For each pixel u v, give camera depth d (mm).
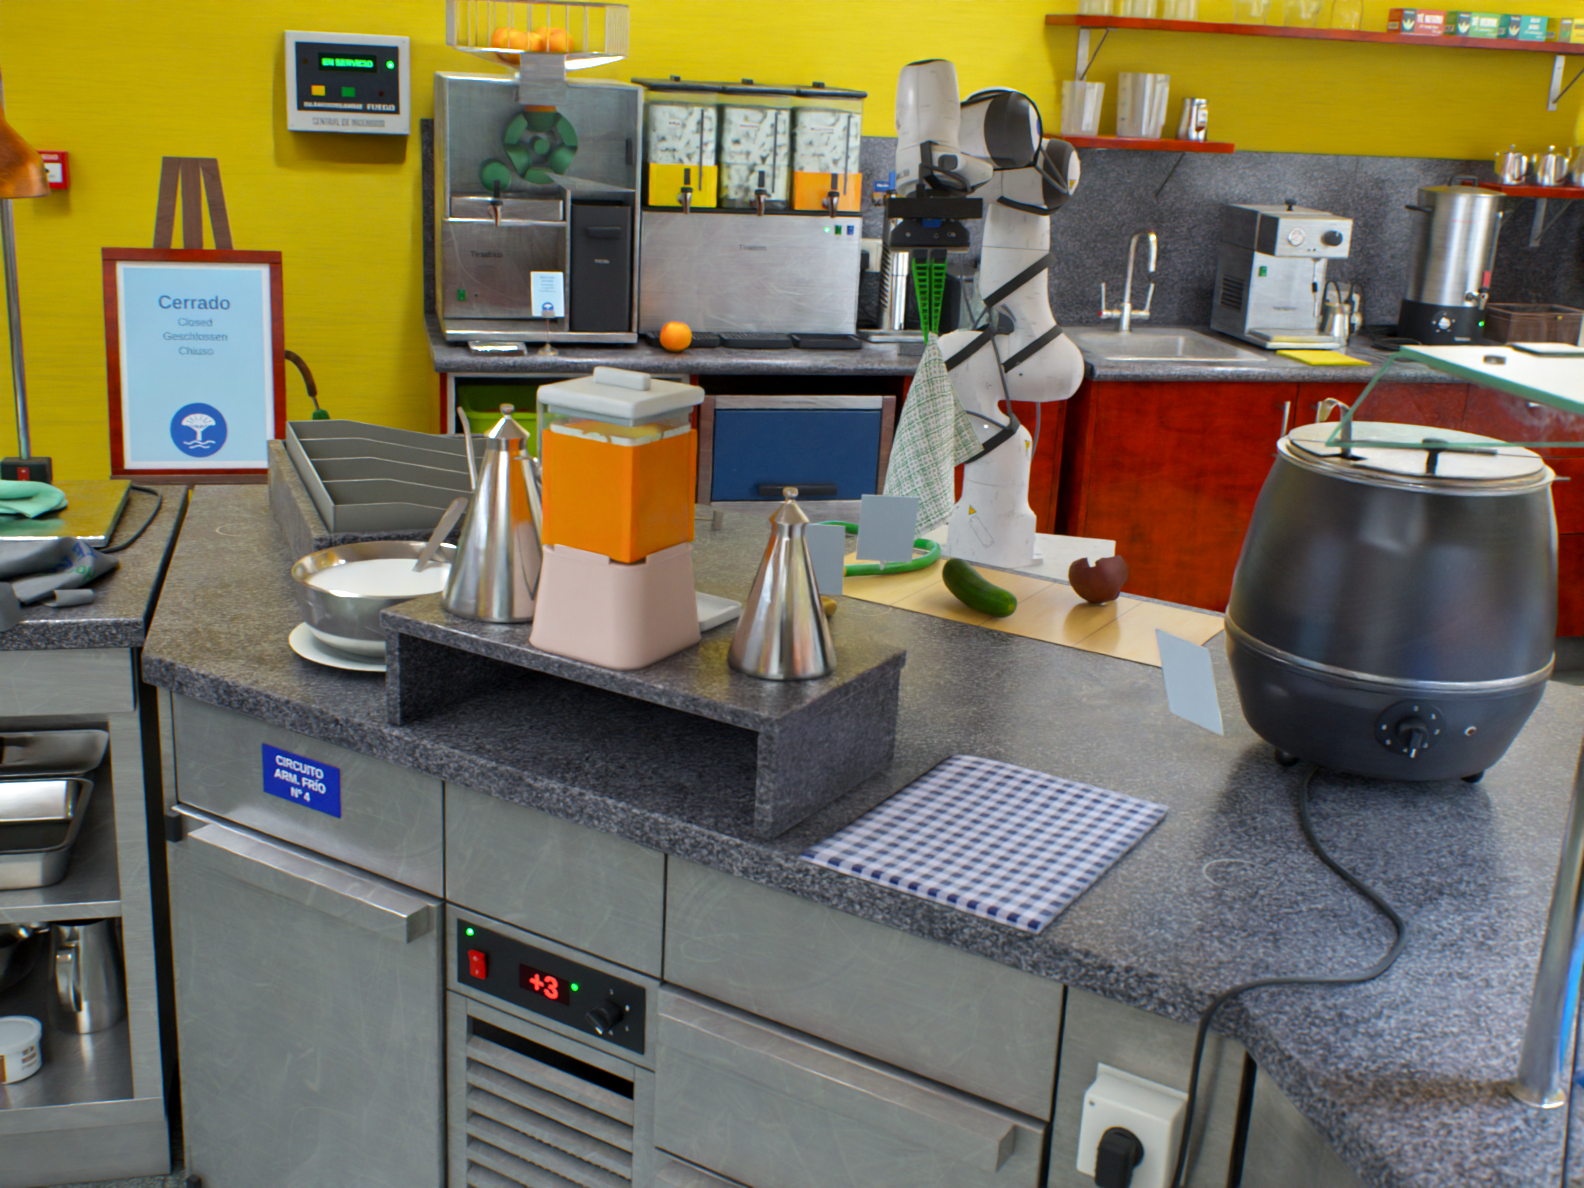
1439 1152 1288
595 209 4248
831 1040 1763
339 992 2125
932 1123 1661
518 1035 2153
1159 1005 1525
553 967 1941
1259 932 1600
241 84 4461
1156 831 1797
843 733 1819
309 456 2662
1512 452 1918
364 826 2053
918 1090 1700
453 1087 2075
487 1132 2062
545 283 4215
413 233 4665
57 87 4367
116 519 2648
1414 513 1798
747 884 1774
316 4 4446
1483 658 1816
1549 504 1856
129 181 4468
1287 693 1891
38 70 4346
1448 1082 1378
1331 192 5217
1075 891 1643
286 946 2158
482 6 4537
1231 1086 1529
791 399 4430
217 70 4439
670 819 1769
